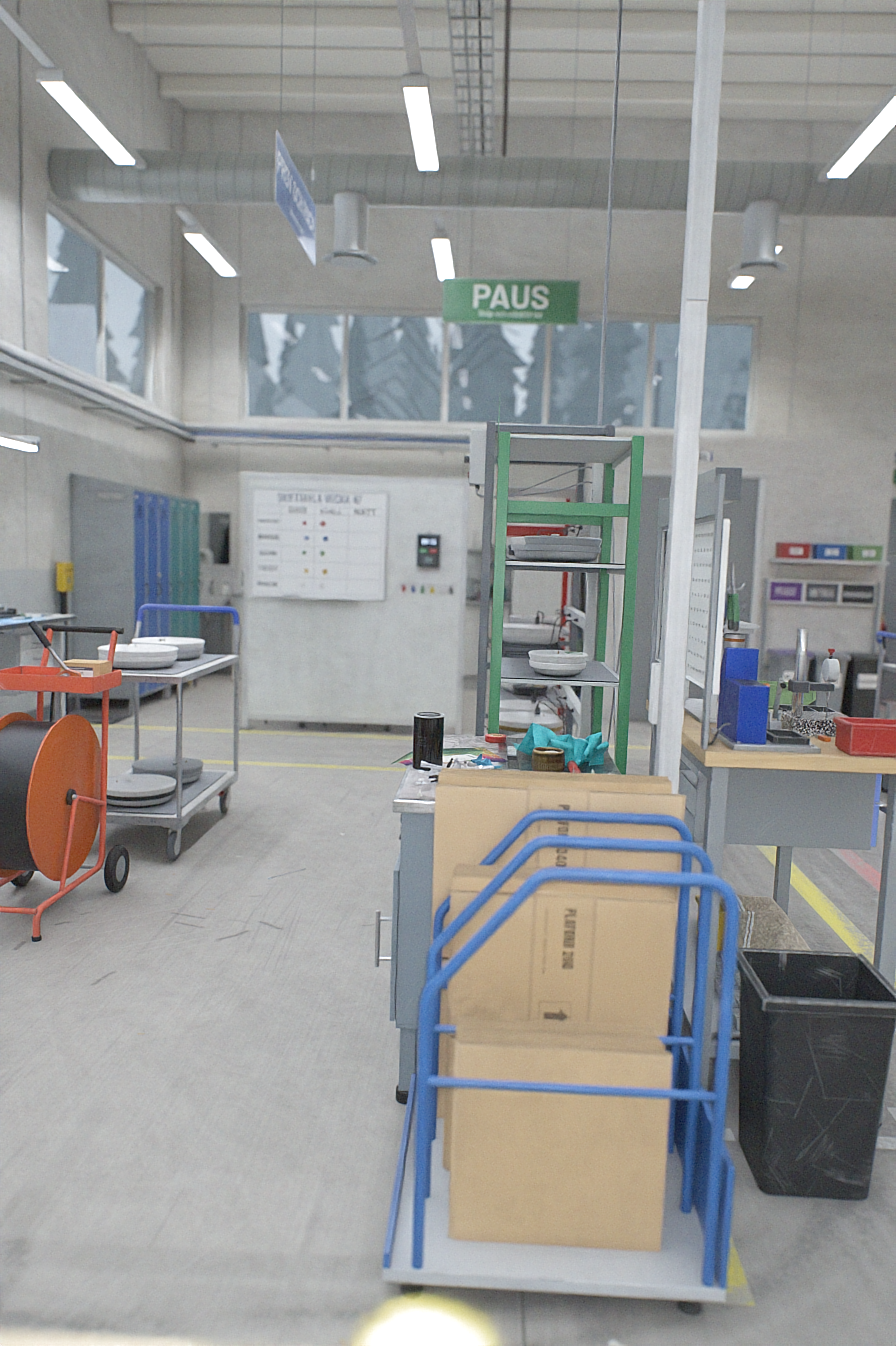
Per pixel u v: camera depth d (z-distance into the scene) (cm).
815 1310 179.3
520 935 191.4
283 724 778.3
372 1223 198.7
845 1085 206.8
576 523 387.3
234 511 1065.3
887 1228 202.4
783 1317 177.3
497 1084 171.6
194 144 1024.1
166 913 364.6
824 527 826.8
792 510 826.3
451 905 191.7
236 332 1043.9
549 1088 171.2
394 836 475.5
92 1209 200.0
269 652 745.0
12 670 376.3
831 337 1019.4
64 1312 172.9
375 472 1054.3
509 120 1008.6
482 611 397.2
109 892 384.8
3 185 662.8
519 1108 180.0
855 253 1009.2
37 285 716.5
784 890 317.9
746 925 288.0
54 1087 244.7
